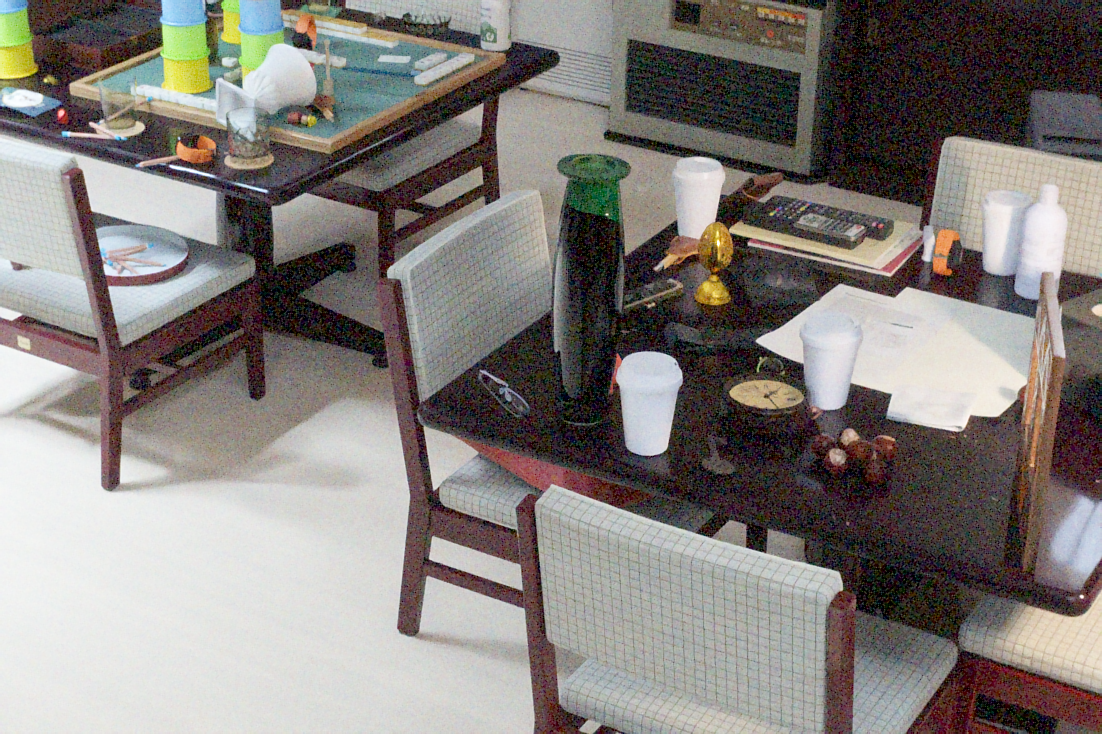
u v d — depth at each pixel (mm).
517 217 3509
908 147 5283
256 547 3765
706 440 2929
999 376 3124
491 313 3469
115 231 4183
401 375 3297
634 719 2816
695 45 5442
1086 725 2960
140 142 3943
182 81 4146
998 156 3783
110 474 3919
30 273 4044
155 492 3934
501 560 3741
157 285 4008
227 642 3493
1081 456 2907
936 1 5106
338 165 3875
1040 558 2663
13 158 3669
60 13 4483
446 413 2991
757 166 5517
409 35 4494
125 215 5144
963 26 5093
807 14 5250
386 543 3786
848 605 2448
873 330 3257
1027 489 2654
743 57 5379
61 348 3908
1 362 4410
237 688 3376
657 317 3290
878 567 3303
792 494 2797
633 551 2555
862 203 5304
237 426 4175
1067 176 3729
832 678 2507
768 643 2526
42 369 4385
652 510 3281
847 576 3282
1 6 4197
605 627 2662
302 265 4687
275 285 4538
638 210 5235
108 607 3581
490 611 3592
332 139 3915
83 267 3732
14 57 4247
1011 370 3143
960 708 3057
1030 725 3259
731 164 5499
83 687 3371
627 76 5600
